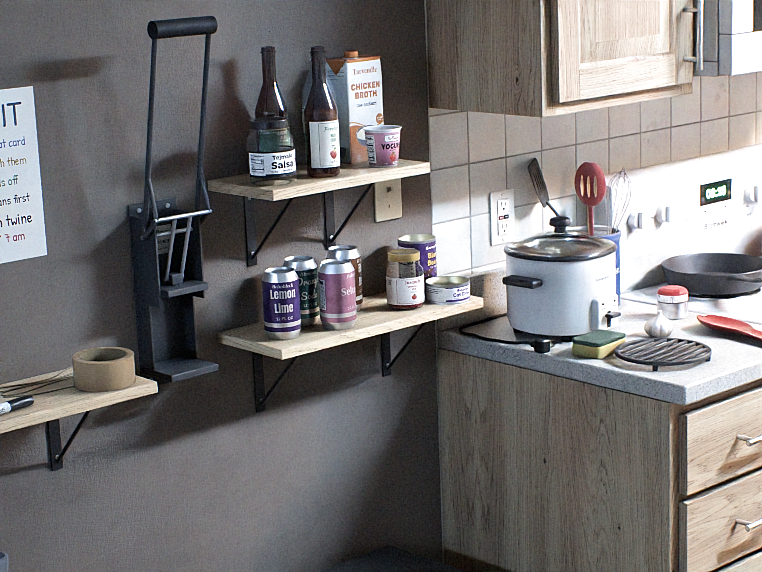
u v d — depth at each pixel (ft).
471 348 10.991
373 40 10.493
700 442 9.963
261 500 10.398
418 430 11.243
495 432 10.965
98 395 8.751
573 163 11.923
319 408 10.616
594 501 10.407
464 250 11.301
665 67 10.784
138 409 9.675
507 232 11.524
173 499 9.936
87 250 9.293
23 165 8.943
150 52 9.391
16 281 9.018
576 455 10.453
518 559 11.016
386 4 10.524
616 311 10.839
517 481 10.892
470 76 10.557
